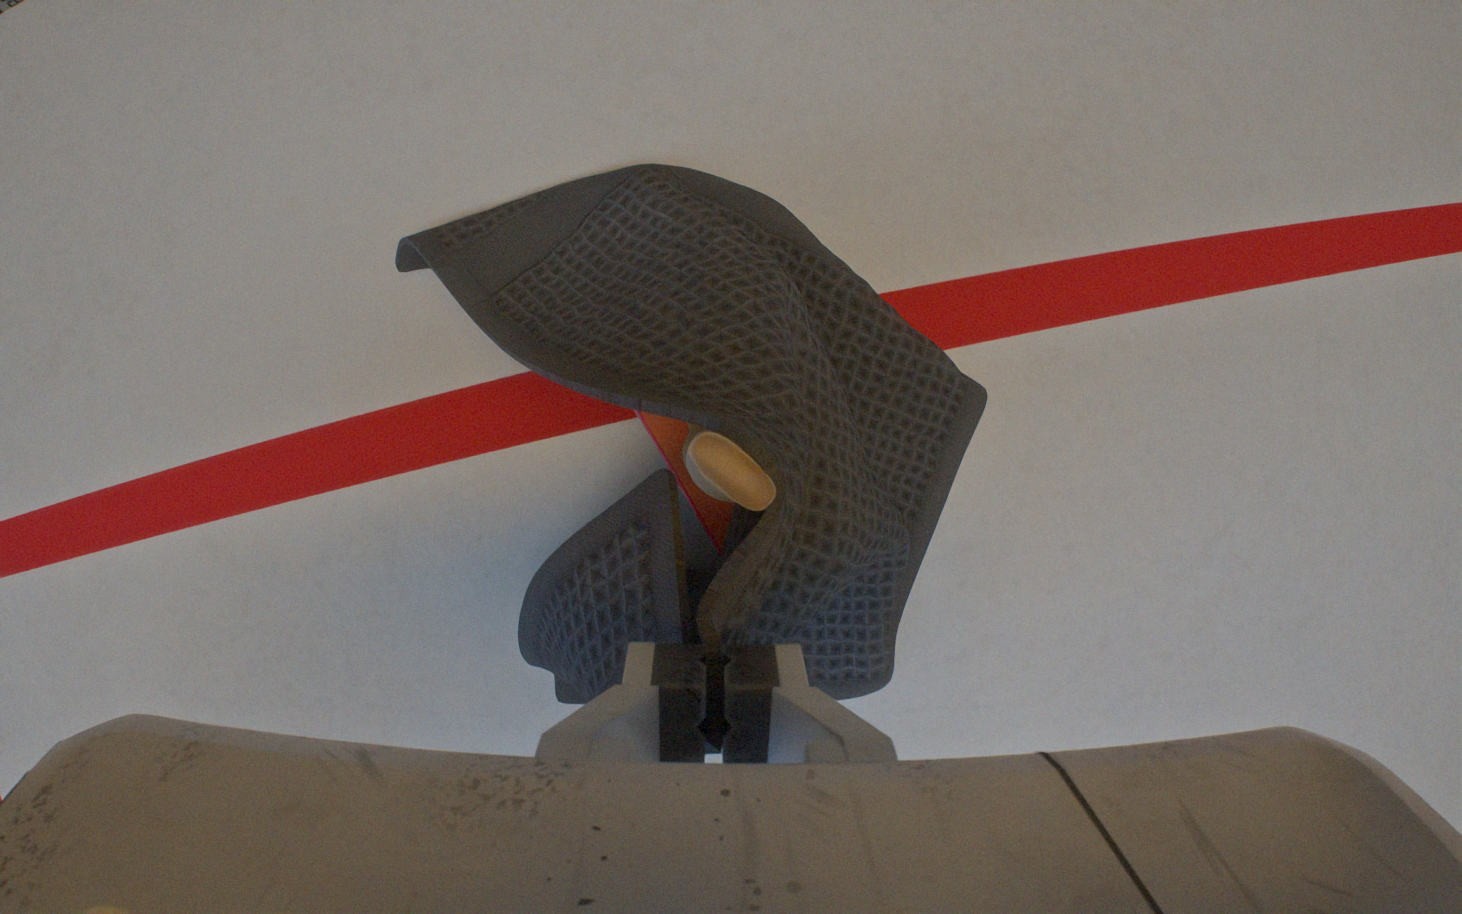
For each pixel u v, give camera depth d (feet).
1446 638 1.135
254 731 0.334
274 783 0.298
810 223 1.055
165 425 1.040
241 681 1.067
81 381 1.030
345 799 0.295
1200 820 0.283
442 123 1.029
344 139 1.025
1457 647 1.138
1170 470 1.093
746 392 0.663
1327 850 0.254
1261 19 1.054
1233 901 0.240
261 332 1.038
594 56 1.030
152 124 1.009
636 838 0.288
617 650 0.601
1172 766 0.318
